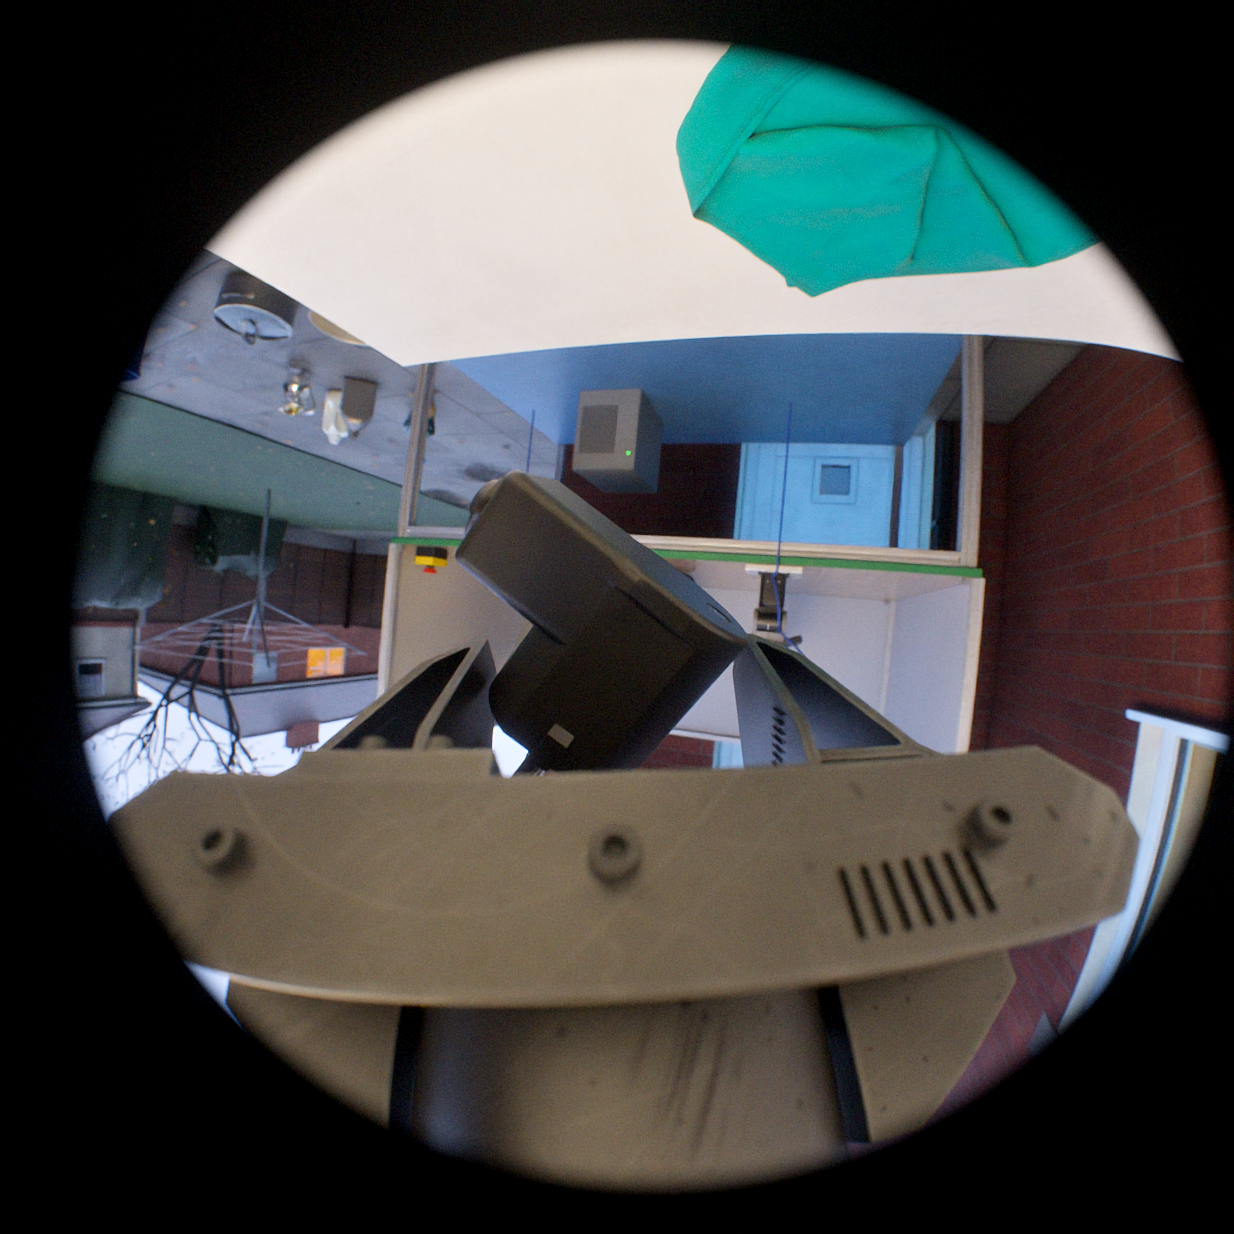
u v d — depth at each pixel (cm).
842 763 5.3
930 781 5.2
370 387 236.8
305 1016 5.6
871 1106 5.2
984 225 26.5
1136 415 120.2
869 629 213.6
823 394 168.8
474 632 198.4
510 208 31.2
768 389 169.8
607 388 180.5
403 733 10.3
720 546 127.8
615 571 9.5
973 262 31.1
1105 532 137.7
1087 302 32.2
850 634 215.5
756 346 142.9
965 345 113.3
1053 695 162.9
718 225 31.4
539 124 24.1
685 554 128.2
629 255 35.6
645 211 31.0
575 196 29.9
